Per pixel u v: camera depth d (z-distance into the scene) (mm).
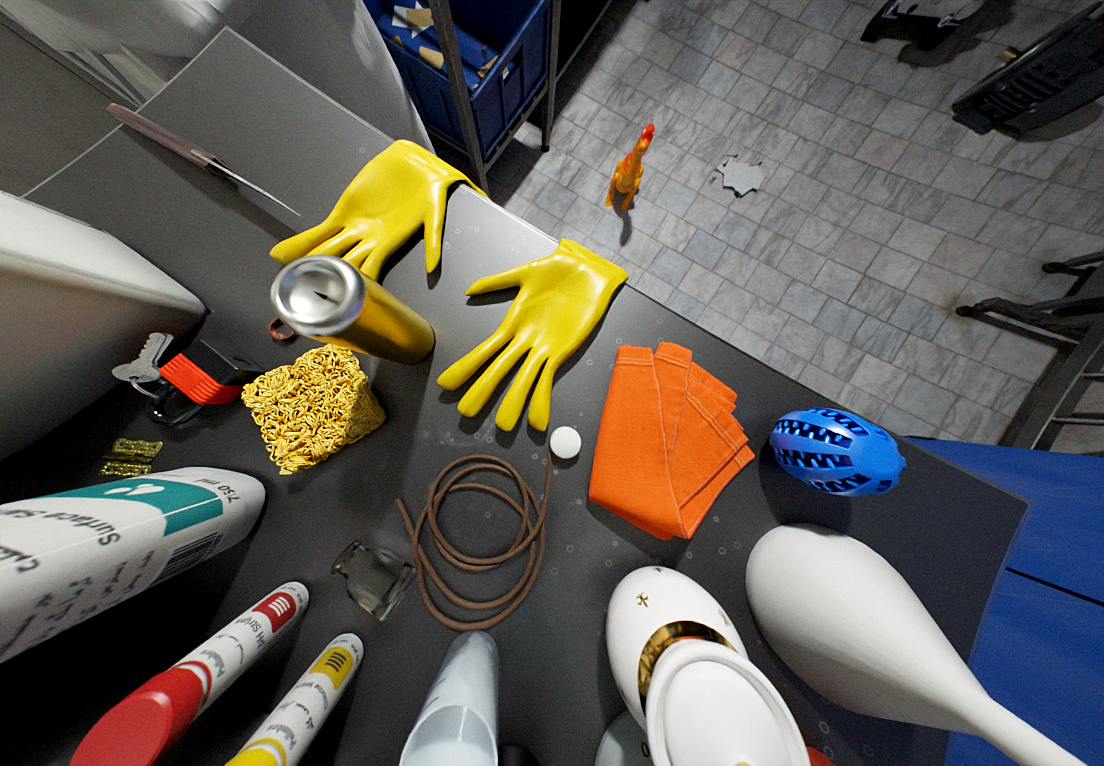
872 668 215
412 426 287
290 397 276
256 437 286
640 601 217
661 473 258
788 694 257
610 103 1396
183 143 305
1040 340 1224
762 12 1456
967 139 1351
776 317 1239
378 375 295
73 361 259
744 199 1322
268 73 346
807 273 1268
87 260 248
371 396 278
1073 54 1202
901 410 1183
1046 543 715
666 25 1453
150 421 288
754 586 259
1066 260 1270
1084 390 1037
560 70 1195
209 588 267
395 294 308
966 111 1350
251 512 261
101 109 779
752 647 261
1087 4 1421
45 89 730
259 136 334
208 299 306
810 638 234
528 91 1019
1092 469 732
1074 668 640
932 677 202
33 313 229
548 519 274
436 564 269
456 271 312
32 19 470
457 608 263
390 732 252
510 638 260
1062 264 1242
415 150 323
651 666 194
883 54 1416
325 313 173
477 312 305
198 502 229
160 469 282
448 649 253
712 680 174
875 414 1180
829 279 1264
